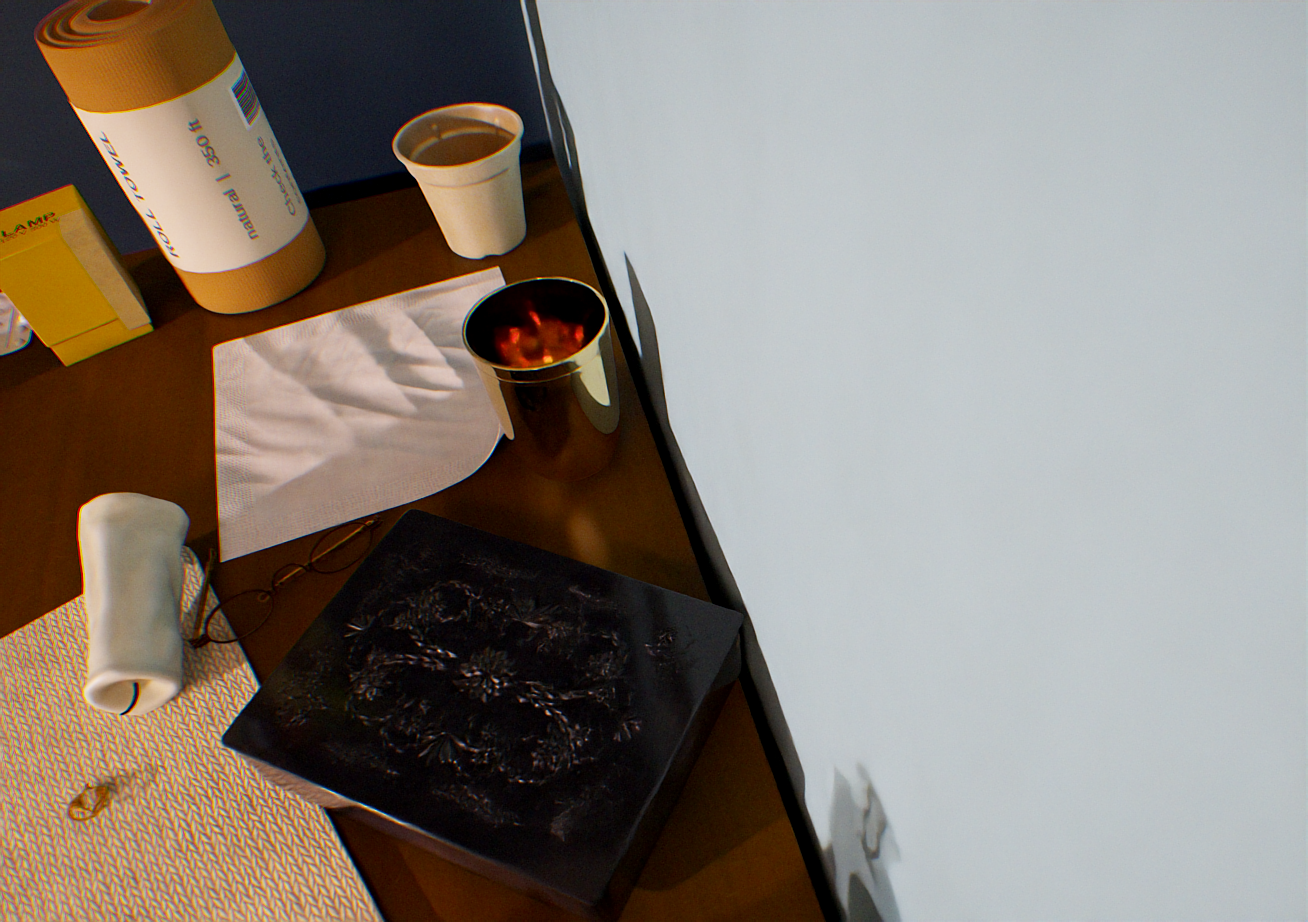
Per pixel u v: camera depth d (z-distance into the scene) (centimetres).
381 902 40.2
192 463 56.2
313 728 39.9
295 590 50.3
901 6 11.7
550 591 44.4
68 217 57.2
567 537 52.1
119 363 62.1
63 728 44.9
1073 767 13.3
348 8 75.9
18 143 74.9
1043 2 8.8
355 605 44.0
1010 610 14.0
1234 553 8.5
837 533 23.0
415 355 61.4
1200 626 9.3
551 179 74.0
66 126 75.3
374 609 43.8
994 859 18.0
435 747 39.3
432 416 57.9
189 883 40.3
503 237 66.8
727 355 30.7
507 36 82.2
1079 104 8.8
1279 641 8.2
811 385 21.5
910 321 14.6
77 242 56.9
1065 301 10.1
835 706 29.4
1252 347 7.5
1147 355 8.9
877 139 13.8
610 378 49.9
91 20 51.1
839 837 36.0
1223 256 7.5
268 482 54.9
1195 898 10.9
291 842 41.4
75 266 57.8
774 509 30.2
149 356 62.4
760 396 27.4
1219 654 9.2
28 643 48.0
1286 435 7.4
